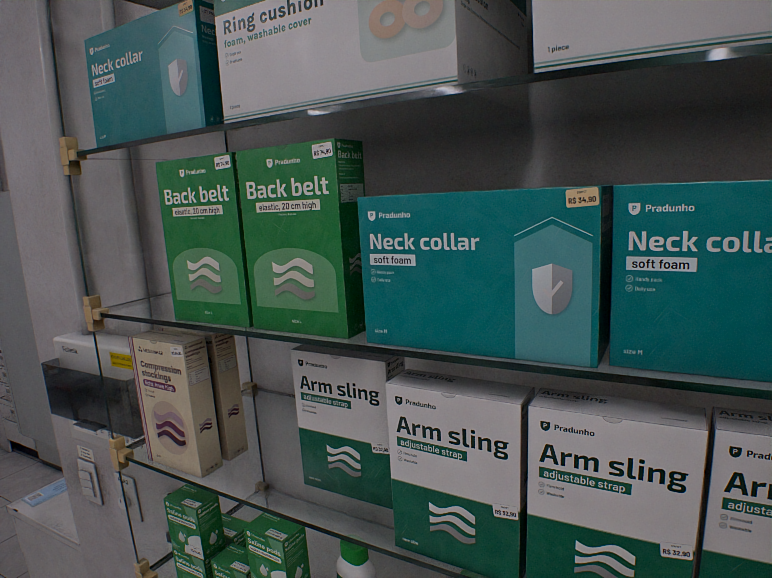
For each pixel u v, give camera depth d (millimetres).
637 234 331
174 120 517
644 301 336
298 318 484
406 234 407
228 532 702
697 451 329
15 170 1201
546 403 384
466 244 383
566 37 325
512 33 477
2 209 1328
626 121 542
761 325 304
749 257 300
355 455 544
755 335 306
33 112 1123
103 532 1337
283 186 463
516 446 393
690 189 310
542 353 370
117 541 1311
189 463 619
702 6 284
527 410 402
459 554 440
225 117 483
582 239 341
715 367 321
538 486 390
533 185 605
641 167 543
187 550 660
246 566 633
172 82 509
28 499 1663
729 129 496
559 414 372
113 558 1341
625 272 339
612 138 552
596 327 347
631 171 549
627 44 308
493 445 403
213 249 523
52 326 1249
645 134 535
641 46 304
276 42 438
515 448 393
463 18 371
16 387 1482
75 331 1203
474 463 415
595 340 349
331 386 542
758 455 315
